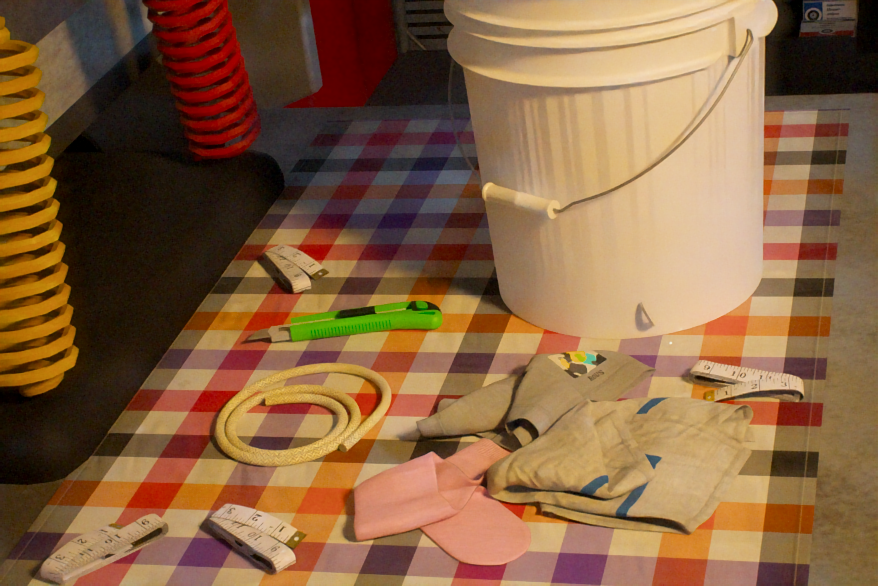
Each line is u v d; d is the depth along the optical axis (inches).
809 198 75.63
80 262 74.04
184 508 60.17
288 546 57.29
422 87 108.50
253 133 80.43
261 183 81.03
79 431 63.52
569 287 66.35
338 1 151.26
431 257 74.91
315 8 148.87
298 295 73.24
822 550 54.13
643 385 63.70
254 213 79.68
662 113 62.33
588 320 66.76
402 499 58.09
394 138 87.08
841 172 77.54
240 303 73.21
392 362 67.33
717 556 54.34
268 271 75.57
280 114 91.93
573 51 61.27
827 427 60.04
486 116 65.35
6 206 60.33
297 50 115.17
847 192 75.85
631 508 56.31
